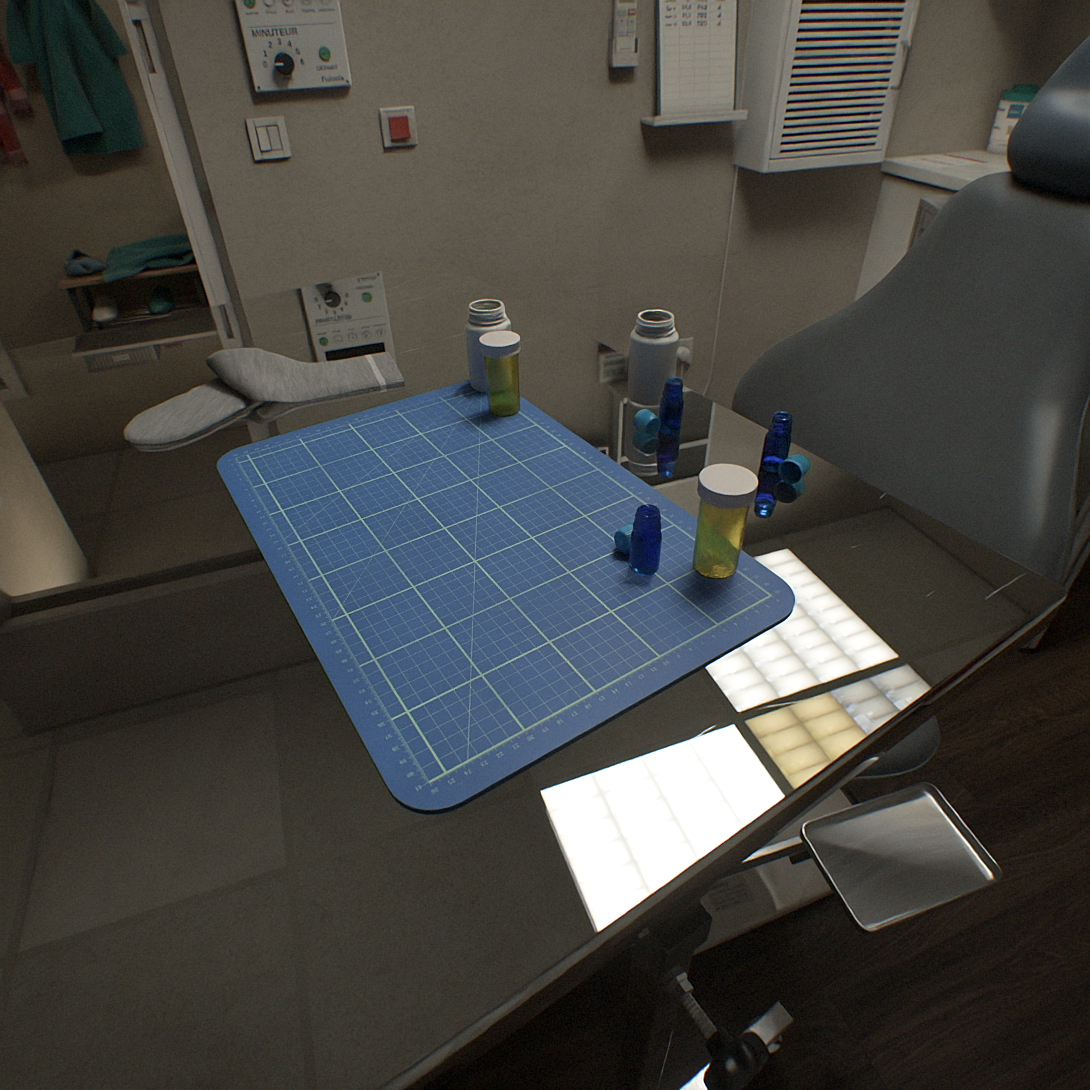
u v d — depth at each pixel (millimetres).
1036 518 756
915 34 1901
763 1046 456
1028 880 1299
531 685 426
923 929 1237
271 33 1413
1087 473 1969
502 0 1536
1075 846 1347
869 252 2241
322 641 459
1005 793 1443
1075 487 771
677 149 1862
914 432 918
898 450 932
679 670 432
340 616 478
